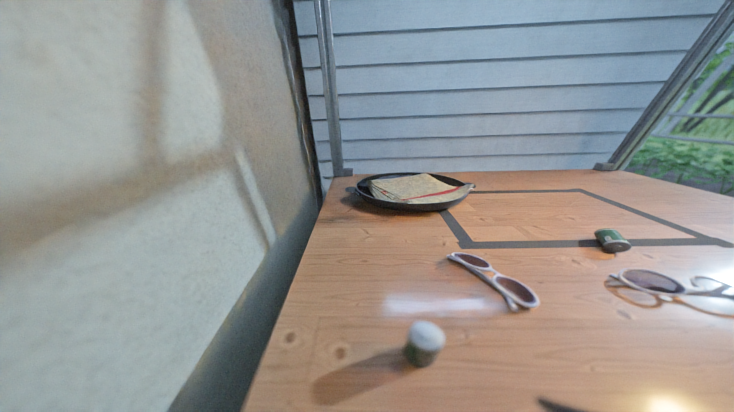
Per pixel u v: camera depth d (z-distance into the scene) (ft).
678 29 2.345
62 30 0.595
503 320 0.974
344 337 0.927
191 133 1.043
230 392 1.287
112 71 0.714
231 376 1.301
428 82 2.698
